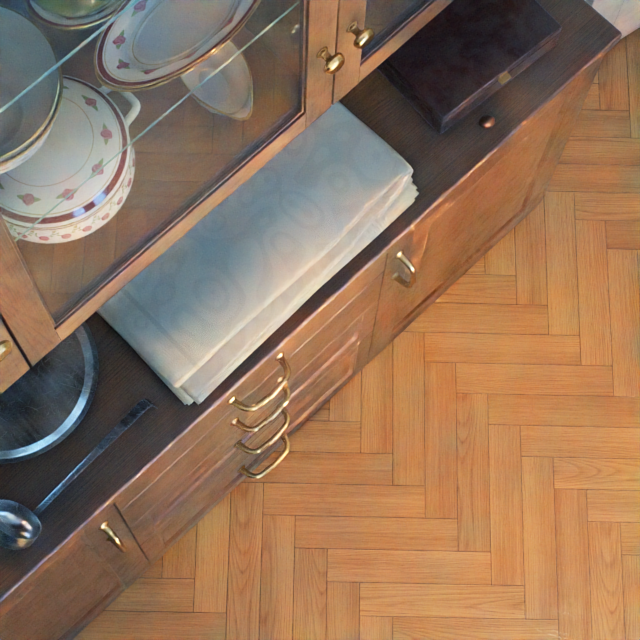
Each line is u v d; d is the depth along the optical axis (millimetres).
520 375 3233
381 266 2513
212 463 2682
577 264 3317
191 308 2307
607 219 3353
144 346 2291
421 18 2121
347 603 3071
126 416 2268
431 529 3123
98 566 2637
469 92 2413
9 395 2299
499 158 2594
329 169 2365
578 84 2615
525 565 3102
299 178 2367
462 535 3120
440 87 2415
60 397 2300
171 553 3097
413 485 3153
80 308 1956
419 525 3125
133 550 2724
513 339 3259
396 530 3121
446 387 3222
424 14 2118
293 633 3050
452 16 2457
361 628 3055
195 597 3069
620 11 3311
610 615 3072
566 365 3244
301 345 2502
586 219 3353
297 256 2343
